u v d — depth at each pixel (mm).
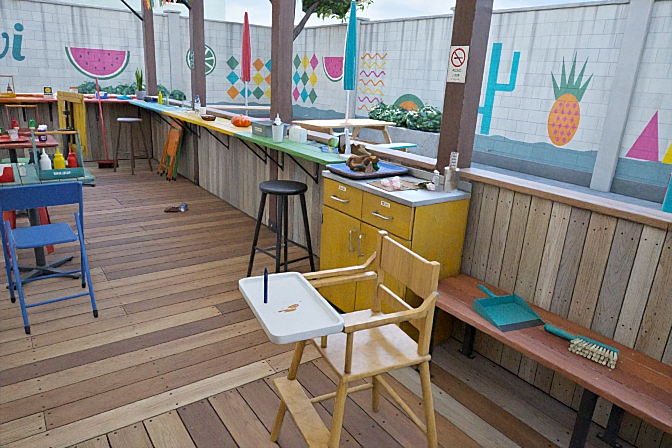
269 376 2325
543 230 2198
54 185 2587
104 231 4194
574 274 2102
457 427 2055
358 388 2011
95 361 2363
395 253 1676
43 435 1869
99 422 1957
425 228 2342
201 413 2046
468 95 2467
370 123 7540
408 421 2071
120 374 2271
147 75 7244
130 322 2736
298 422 1583
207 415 2036
